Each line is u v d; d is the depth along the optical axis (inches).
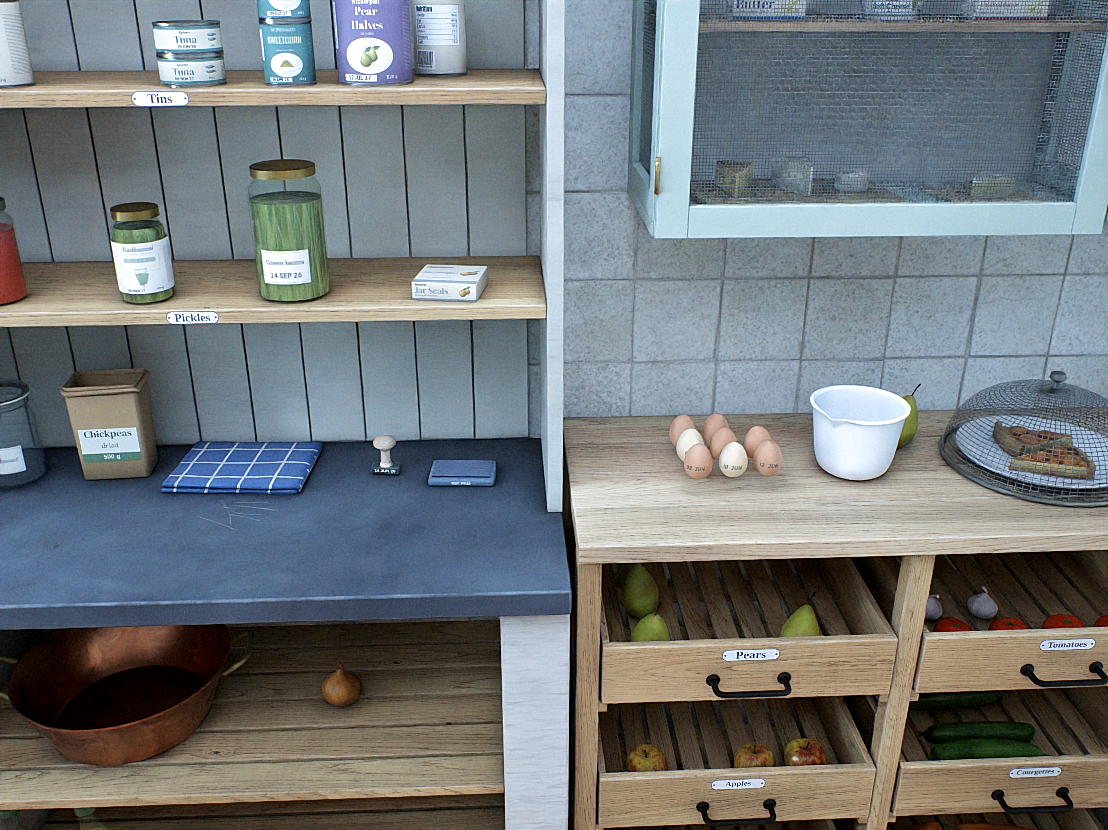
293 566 57.25
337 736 66.72
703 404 72.90
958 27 51.89
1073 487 60.72
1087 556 73.70
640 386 72.09
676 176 53.84
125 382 67.06
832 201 58.07
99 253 65.86
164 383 69.70
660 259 68.41
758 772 64.27
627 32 62.48
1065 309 71.34
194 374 69.55
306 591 54.97
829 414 65.91
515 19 61.42
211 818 77.66
